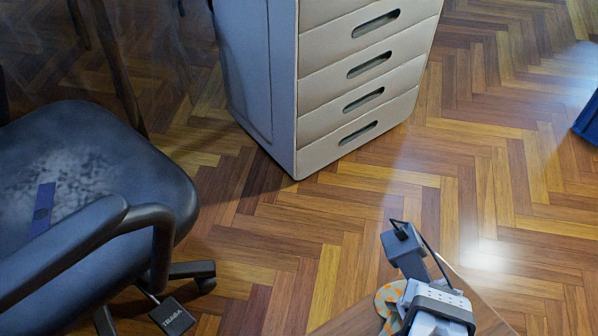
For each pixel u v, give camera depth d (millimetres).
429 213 1483
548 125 1729
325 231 1440
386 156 1631
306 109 1308
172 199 931
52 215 892
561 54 1993
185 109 1773
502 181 1565
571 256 1389
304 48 1140
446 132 1705
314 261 1376
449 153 1641
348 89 1369
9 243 856
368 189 1542
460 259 1382
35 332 772
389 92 1523
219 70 1917
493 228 1449
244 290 1317
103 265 841
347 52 1253
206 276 1282
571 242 1419
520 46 2027
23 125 1059
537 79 1891
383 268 1362
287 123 1348
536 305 1293
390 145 1664
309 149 1454
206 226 1449
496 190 1541
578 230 1446
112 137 1029
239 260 1376
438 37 2065
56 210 900
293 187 1545
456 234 1435
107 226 645
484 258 1384
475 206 1501
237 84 1494
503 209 1494
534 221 1466
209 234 1431
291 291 1316
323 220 1465
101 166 976
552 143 1673
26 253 608
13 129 1049
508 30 2100
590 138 1669
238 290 1317
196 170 1588
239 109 1584
